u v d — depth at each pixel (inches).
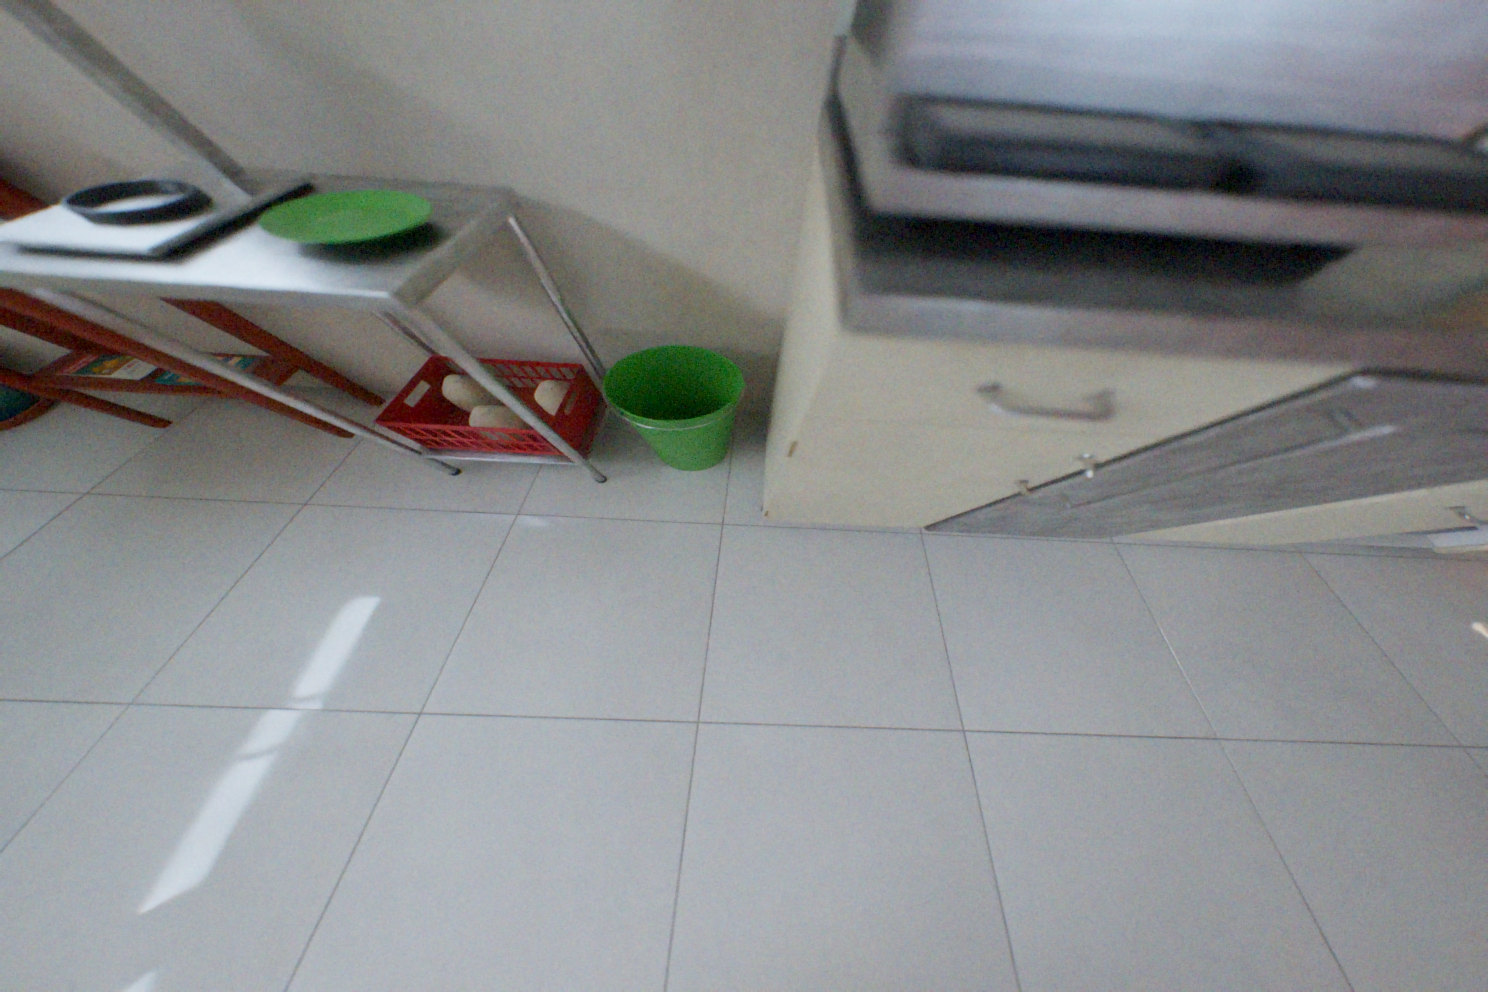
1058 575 37.82
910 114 8.76
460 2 15.38
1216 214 8.51
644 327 33.84
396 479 39.99
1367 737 31.02
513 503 39.11
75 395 36.28
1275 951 23.82
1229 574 38.95
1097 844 26.29
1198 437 15.69
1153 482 20.98
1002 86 8.55
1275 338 8.72
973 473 20.69
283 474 39.59
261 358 37.20
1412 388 11.67
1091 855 25.94
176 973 21.04
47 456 39.28
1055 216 8.70
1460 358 9.12
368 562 34.78
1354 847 26.96
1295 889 25.53
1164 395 12.53
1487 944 24.52
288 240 16.86
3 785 24.98
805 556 37.50
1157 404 13.09
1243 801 28.13
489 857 24.30
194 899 22.61
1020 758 28.90
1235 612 36.61
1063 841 26.28
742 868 24.65
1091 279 8.98
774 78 17.24
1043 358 10.93
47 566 33.04
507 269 28.26
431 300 31.69
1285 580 38.90
